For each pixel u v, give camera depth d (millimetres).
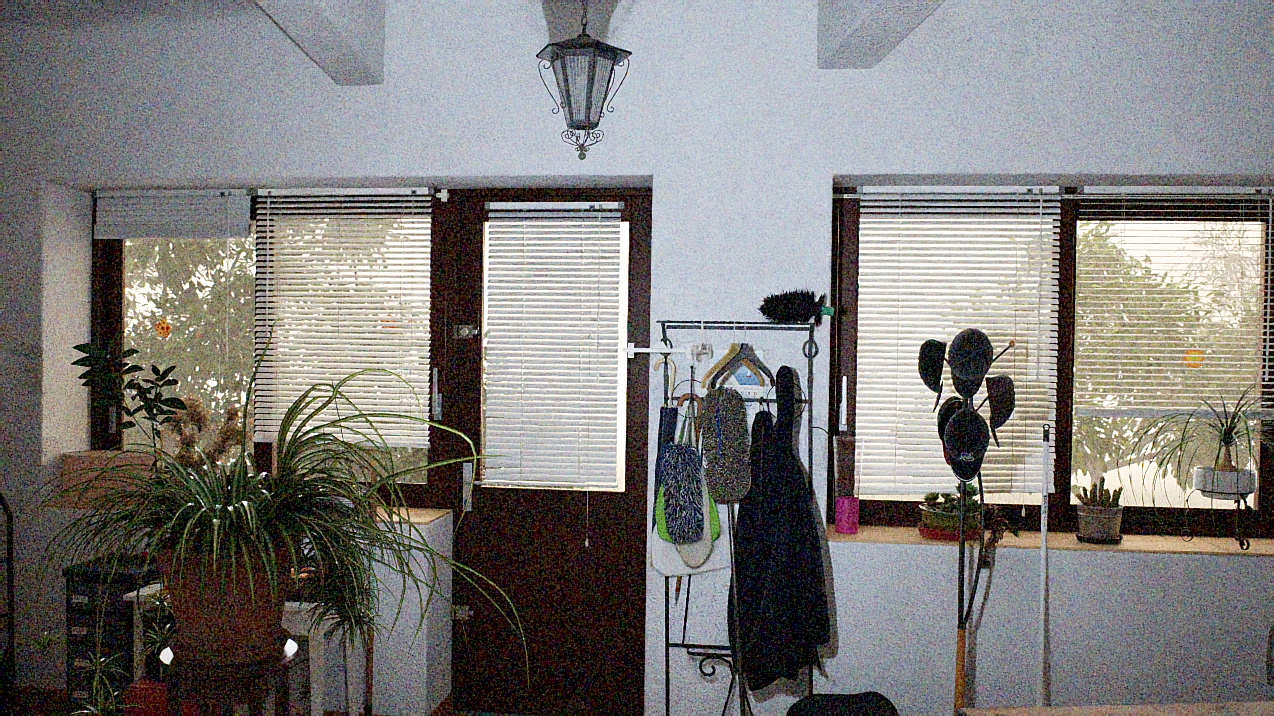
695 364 4528
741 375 4493
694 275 4522
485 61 4631
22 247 4955
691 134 4513
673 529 4371
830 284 4453
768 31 4462
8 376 4976
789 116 4456
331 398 2358
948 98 4365
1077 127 4297
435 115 4666
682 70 4514
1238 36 4204
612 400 4913
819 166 4442
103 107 4885
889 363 4736
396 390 5052
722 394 4453
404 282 5036
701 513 4379
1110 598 4311
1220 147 4222
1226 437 4386
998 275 4661
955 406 4315
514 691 5036
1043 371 4650
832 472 4812
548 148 4599
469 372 5038
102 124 4887
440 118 4663
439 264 5060
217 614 2250
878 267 4733
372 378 5064
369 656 4658
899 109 4393
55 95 4918
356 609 2314
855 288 4796
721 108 4494
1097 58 4281
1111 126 4279
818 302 4362
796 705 4381
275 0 3507
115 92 4876
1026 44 4319
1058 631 4341
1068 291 4668
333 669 4776
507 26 4615
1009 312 4667
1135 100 4264
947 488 4704
